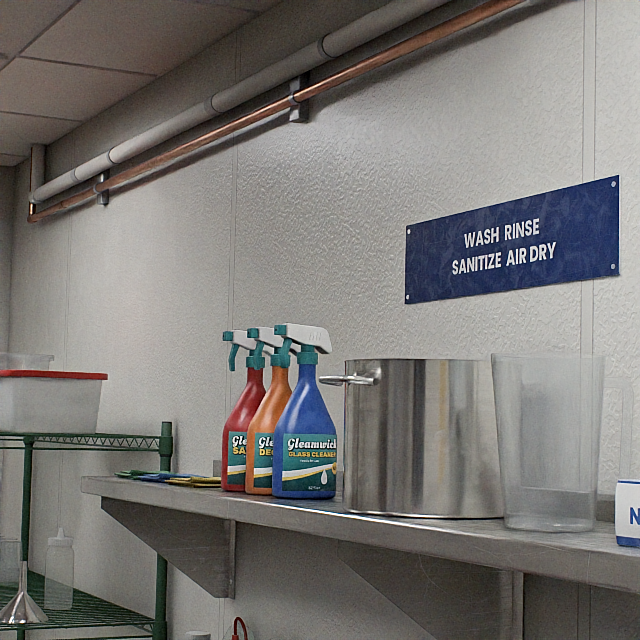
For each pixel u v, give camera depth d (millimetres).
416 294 2258
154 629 3151
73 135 4094
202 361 3083
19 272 4569
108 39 3093
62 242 4134
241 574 2828
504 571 1966
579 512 1828
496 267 2055
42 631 4093
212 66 3129
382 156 2394
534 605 1928
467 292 2122
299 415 2148
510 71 2056
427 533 1614
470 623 1936
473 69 2148
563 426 1892
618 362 1795
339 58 2562
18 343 4529
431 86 2259
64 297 4083
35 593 3618
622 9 1829
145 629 3242
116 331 3634
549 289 1939
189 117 3093
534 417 1953
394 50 2285
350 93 2515
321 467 2153
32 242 4442
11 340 4613
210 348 3046
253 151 2895
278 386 2254
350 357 2457
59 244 4162
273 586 2689
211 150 3106
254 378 2347
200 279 3122
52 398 3275
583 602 1832
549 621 1896
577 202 1887
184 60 3281
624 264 1796
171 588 3175
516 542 1455
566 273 1901
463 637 1930
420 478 1751
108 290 3714
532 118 1999
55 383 3278
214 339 3028
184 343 3188
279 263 2748
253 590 2771
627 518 1401
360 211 2455
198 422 3084
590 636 1815
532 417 1958
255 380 2347
